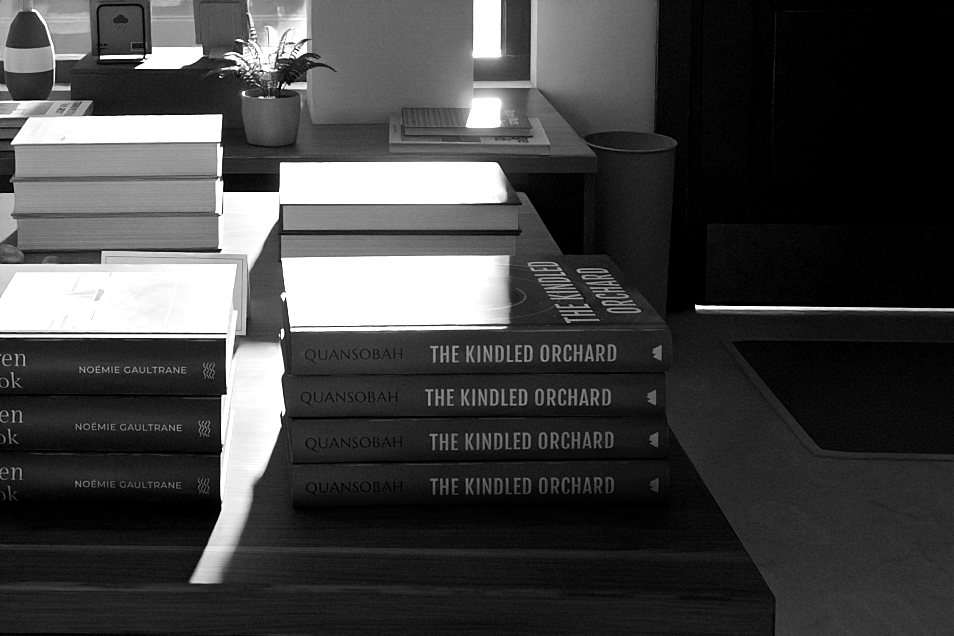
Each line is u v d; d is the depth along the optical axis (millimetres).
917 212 3471
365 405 948
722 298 3522
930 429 2841
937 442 2784
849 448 2760
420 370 944
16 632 877
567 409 946
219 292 1032
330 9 3076
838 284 3502
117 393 951
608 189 3255
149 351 942
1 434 955
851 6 3429
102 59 3205
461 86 3092
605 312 971
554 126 3051
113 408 949
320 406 949
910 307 3501
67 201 1527
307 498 954
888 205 3475
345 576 873
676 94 3448
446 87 3093
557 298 1000
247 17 2910
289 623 865
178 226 1527
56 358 945
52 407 952
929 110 3443
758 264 3507
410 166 1613
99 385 947
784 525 2479
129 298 1023
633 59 3459
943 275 3486
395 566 884
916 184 3474
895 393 3012
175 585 868
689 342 3317
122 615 870
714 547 902
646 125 3477
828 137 3464
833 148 3467
